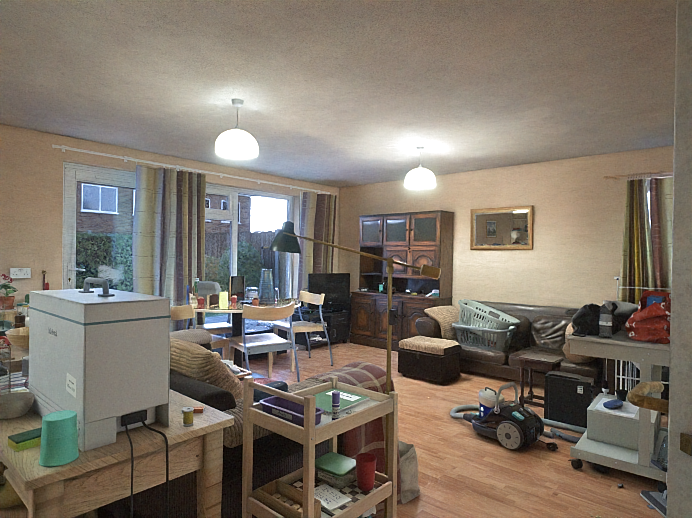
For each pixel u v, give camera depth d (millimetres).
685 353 490
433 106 3197
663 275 4143
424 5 1922
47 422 955
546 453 2742
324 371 4628
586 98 2996
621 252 4441
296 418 1295
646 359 2329
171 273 4764
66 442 966
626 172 4416
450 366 4290
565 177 4792
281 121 3605
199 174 4964
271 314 3677
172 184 4756
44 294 1229
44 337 1225
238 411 1518
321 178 6199
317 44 2289
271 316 3681
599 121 3487
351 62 2494
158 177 4660
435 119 3495
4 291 3825
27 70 2667
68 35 2231
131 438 1103
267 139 4167
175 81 2804
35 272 3992
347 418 1308
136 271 4572
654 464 2162
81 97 3116
